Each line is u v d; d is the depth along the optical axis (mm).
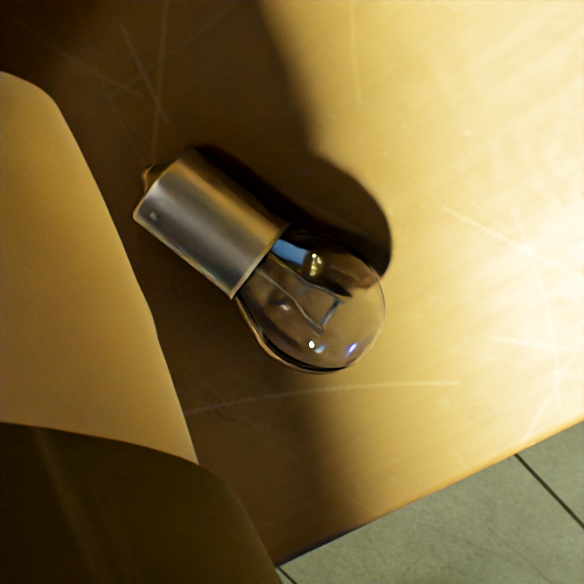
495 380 285
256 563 78
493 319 277
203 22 261
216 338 300
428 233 271
